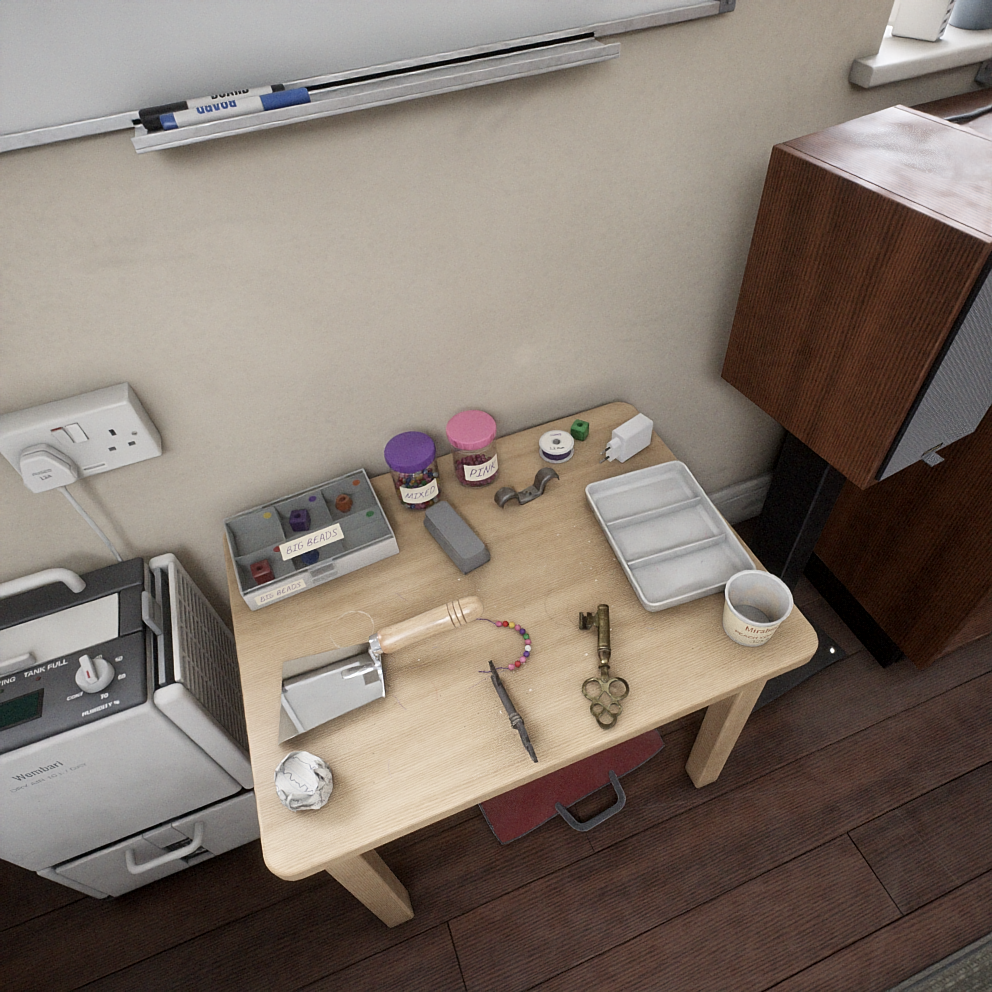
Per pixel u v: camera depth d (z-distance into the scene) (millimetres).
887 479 1112
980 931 996
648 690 748
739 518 1516
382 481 987
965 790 1125
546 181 800
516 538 902
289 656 804
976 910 1013
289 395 875
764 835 1098
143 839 969
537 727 728
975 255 571
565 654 784
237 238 716
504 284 878
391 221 764
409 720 742
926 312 631
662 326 1035
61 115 581
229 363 812
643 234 903
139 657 793
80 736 756
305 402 891
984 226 576
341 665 789
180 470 893
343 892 1081
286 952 1031
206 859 1094
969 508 978
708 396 1195
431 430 1008
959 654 1286
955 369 677
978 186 623
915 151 679
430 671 780
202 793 948
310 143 678
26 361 724
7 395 742
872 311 682
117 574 877
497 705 748
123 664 788
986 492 943
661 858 1085
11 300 677
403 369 912
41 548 898
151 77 585
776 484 1029
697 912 1034
